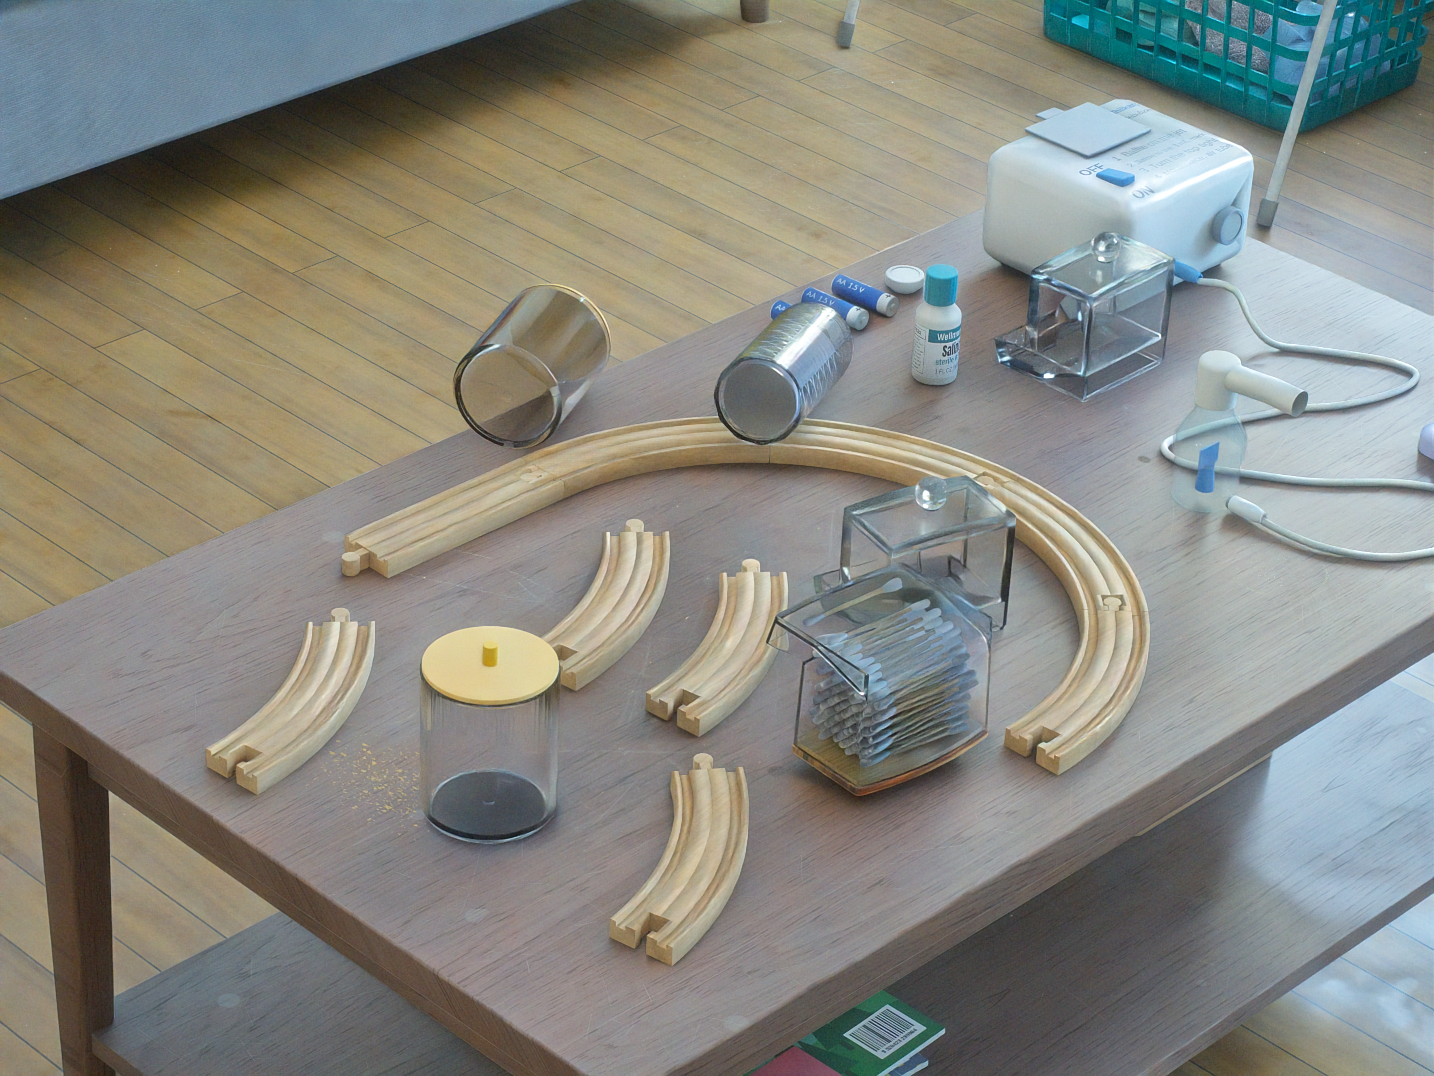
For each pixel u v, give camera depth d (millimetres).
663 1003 1880
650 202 3634
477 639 1992
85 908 2216
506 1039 1868
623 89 3861
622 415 2402
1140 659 2153
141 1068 2240
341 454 3186
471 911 1940
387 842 1989
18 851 2676
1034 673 2158
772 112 3827
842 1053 2264
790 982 1899
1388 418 2440
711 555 2257
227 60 3429
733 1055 1869
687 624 2188
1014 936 2388
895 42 3995
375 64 3567
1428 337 2541
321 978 2322
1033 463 2370
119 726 2074
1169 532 2302
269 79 3476
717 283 3490
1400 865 2472
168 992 2304
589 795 2034
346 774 2042
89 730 2069
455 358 3343
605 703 2113
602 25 4003
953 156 3752
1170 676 2161
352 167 3675
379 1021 2287
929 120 3825
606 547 2237
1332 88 3844
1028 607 2220
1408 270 3572
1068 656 2175
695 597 2215
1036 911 2412
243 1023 2280
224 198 3604
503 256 3521
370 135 3740
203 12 3384
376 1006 2300
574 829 2006
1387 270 3570
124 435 3199
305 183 3639
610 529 2278
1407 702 2643
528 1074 1941
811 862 1989
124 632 2157
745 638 2155
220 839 2004
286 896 1975
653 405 2415
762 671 2137
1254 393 2268
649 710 2107
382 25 3553
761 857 1991
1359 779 2557
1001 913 2087
